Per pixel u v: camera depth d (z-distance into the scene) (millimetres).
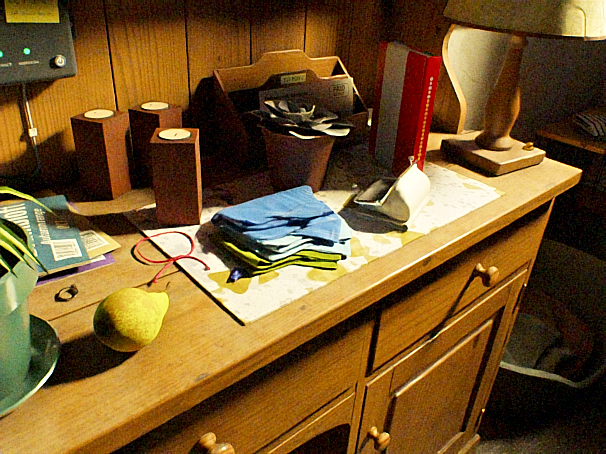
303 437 674
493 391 1416
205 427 514
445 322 853
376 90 875
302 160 725
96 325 431
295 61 943
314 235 622
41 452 368
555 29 722
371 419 803
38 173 732
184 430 493
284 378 576
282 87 908
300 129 725
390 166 851
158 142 607
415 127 762
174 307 524
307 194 736
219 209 711
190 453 514
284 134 722
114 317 428
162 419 427
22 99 677
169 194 641
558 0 711
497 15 742
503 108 887
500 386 1391
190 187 640
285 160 729
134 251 612
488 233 744
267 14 887
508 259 925
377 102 876
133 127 739
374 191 746
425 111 748
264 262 589
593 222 2479
